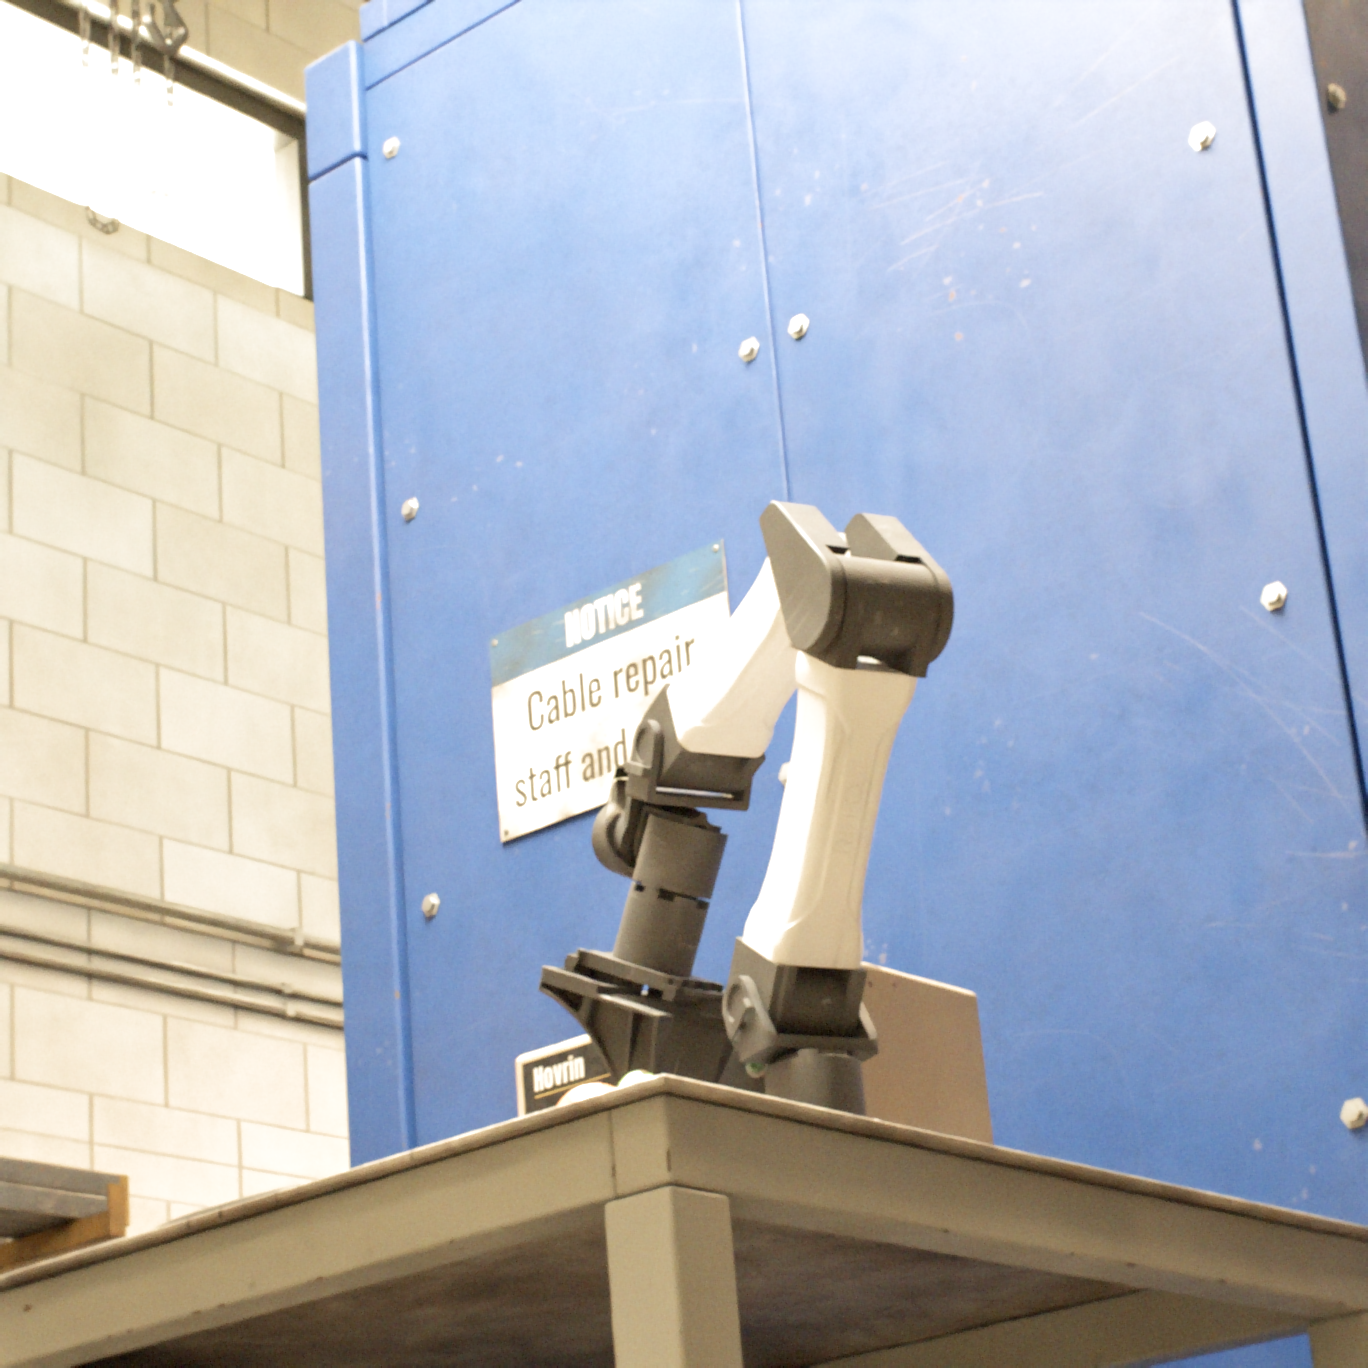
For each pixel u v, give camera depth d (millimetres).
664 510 3071
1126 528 2709
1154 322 2739
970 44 2949
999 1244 1964
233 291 7892
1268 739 2570
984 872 2725
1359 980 2467
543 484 3189
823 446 2955
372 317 3422
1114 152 2809
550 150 3295
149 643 7325
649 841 2270
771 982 2075
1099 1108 2595
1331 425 2600
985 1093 2403
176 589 7440
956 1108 2369
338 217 3482
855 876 2085
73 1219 6216
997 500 2807
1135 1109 2573
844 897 2083
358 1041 3168
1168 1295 2386
